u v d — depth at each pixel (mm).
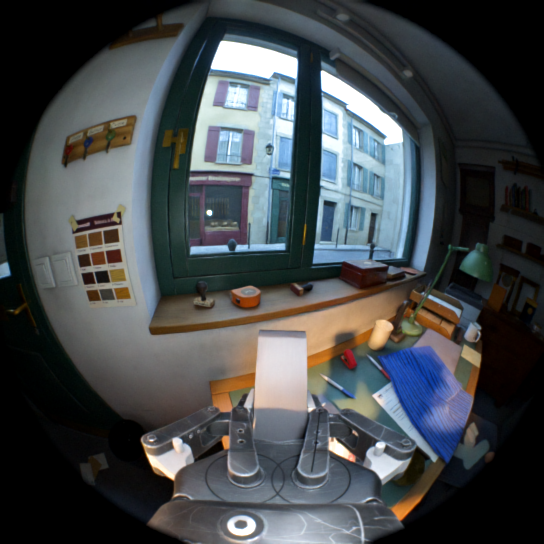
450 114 488
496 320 547
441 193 779
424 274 856
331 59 294
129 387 322
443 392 266
